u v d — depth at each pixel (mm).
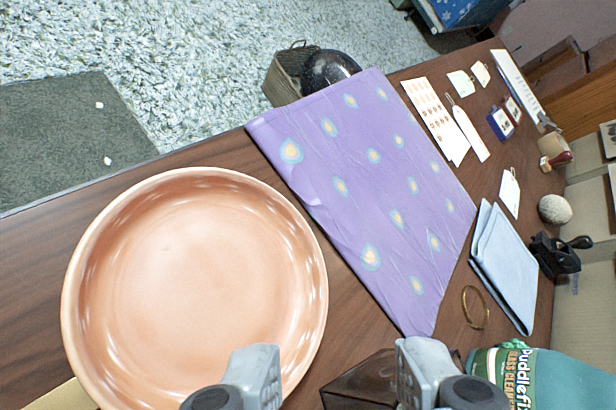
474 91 691
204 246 203
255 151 268
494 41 1042
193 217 207
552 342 455
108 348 153
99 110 902
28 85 816
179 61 1140
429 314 310
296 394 211
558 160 760
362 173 337
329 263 270
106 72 960
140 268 177
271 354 79
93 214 180
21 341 143
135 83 1005
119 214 168
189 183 203
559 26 3414
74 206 176
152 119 994
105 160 854
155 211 192
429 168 429
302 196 273
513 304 405
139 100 992
